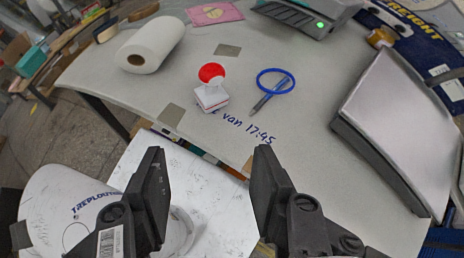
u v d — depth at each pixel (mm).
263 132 322
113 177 365
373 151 329
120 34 179
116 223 52
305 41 306
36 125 574
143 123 740
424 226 450
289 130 332
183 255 432
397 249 431
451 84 325
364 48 341
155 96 264
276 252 85
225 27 259
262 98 304
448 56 201
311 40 308
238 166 324
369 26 315
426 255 993
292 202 69
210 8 226
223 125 304
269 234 86
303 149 344
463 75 175
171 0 166
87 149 823
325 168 359
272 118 322
